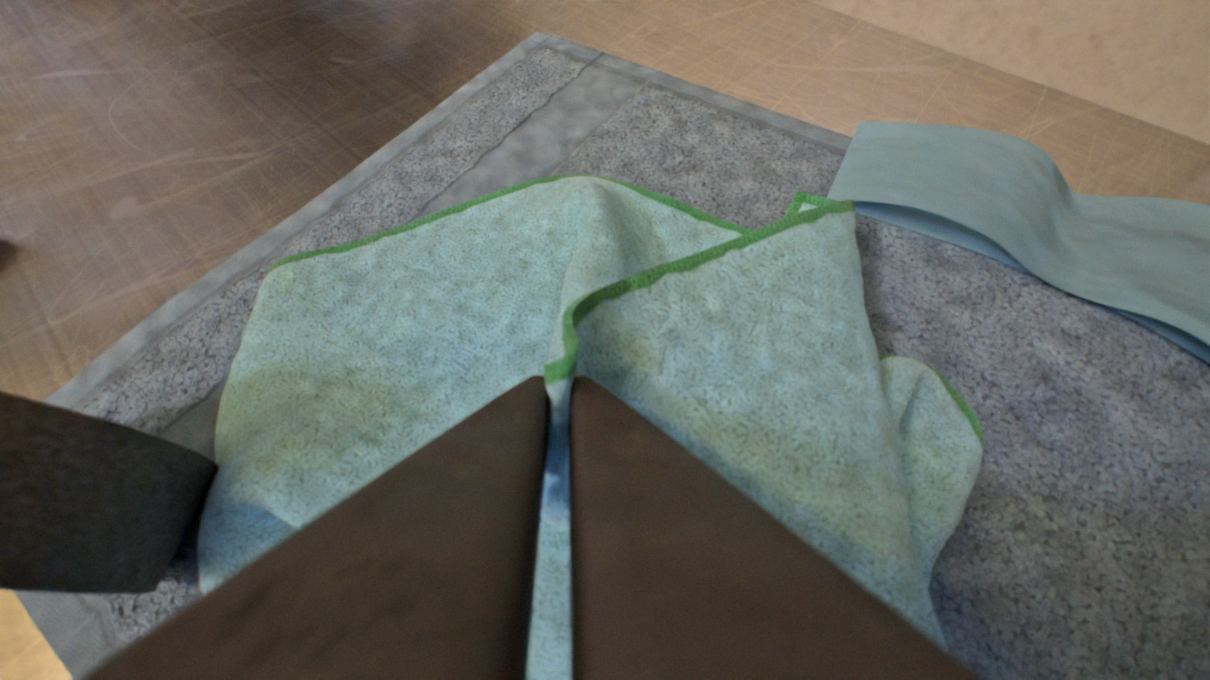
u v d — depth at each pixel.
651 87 0.216
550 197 0.172
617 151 0.194
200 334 0.154
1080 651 0.104
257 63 0.246
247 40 0.258
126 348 0.152
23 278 0.176
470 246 0.168
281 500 0.100
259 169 0.203
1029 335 0.144
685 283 0.121
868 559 0.087
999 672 0.103
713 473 0.057
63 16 0.280
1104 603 0.108
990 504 0.120
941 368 0.140
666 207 0.174
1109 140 0.193
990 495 0.121
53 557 0.078
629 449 0.063
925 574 0.105
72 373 0.154
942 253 0.161
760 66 0.228
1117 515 0.118
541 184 0.182
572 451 0.069
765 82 0.221
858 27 0.243
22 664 0.113
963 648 0.105
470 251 0.166
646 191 0.178
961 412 0.128
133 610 0.114
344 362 0.141
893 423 0.112
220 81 0.238
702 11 0.256
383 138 0.210
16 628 0.117
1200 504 0.118
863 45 0.234
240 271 0.167
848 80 0.220
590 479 0.055
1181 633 0.105
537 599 0.098
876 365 0.119
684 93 0.213
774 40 0.239
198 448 0.134
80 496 0.082
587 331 0.105
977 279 0.155
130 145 0.214
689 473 0.056
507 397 0.082
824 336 0.117
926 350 0.143
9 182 0.204
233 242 0.181
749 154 0.190
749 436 0.100
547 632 0.095
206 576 0.106
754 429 0.101
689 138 0.197
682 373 0.108
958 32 0.227
